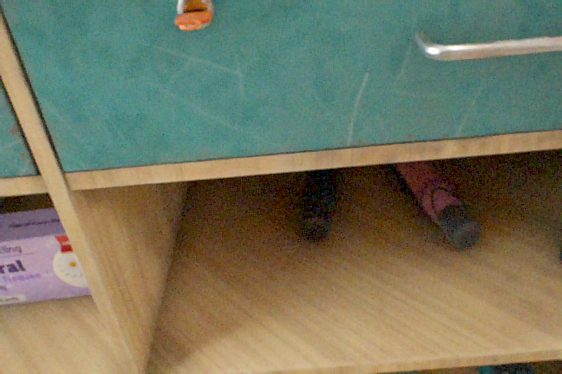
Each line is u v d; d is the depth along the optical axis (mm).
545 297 614
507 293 624
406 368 566
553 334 569
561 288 623
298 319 621
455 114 382
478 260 676
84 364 593
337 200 816
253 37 346
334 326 607
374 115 381
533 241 696
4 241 623
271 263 708
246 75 361
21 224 649
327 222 712
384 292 644
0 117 376
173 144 392
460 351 562
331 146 396
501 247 692
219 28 342
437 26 344
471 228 667
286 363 570
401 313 614
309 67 359
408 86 368
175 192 792
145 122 381
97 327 639
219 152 397
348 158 407
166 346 604
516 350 556
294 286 667
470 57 318
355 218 773
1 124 380
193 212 824
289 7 335
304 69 360
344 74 362
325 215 719
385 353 569
